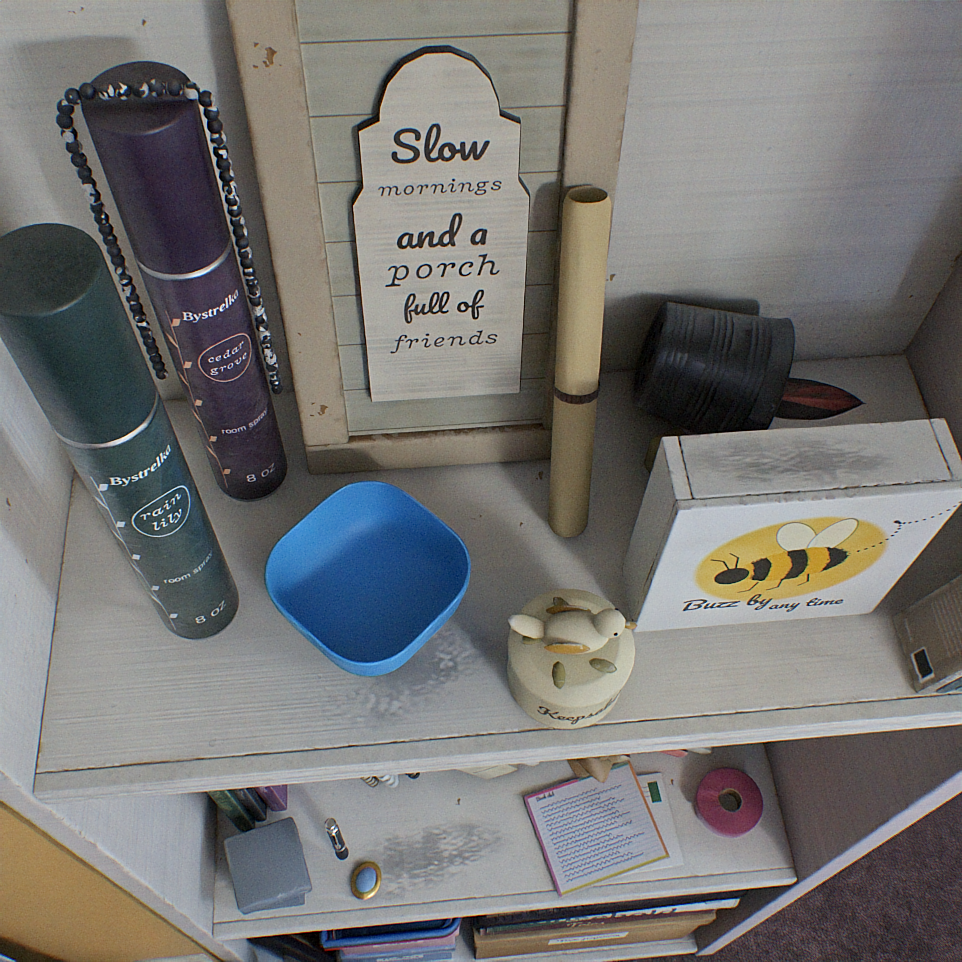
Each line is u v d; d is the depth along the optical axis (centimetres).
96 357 38.7
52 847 64.8
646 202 58.2
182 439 67.4
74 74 47.9
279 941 115.5
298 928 97.9
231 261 49.3
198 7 45.7
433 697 58.7
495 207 52.1
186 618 57.2
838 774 89.5
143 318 52.3
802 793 98.4
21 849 64.5
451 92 47.2
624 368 71.1
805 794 97.6
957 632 57.1
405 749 57.1
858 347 71.6
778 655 60.5
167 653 59.7
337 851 95.8
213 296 49.4
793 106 53.5
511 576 62.8
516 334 58.5
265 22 44.0
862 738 84.1
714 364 61.2
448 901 99.3
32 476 58.8
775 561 54.6
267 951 128.2
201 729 57.4
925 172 58.3
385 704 58.4
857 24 49.7
